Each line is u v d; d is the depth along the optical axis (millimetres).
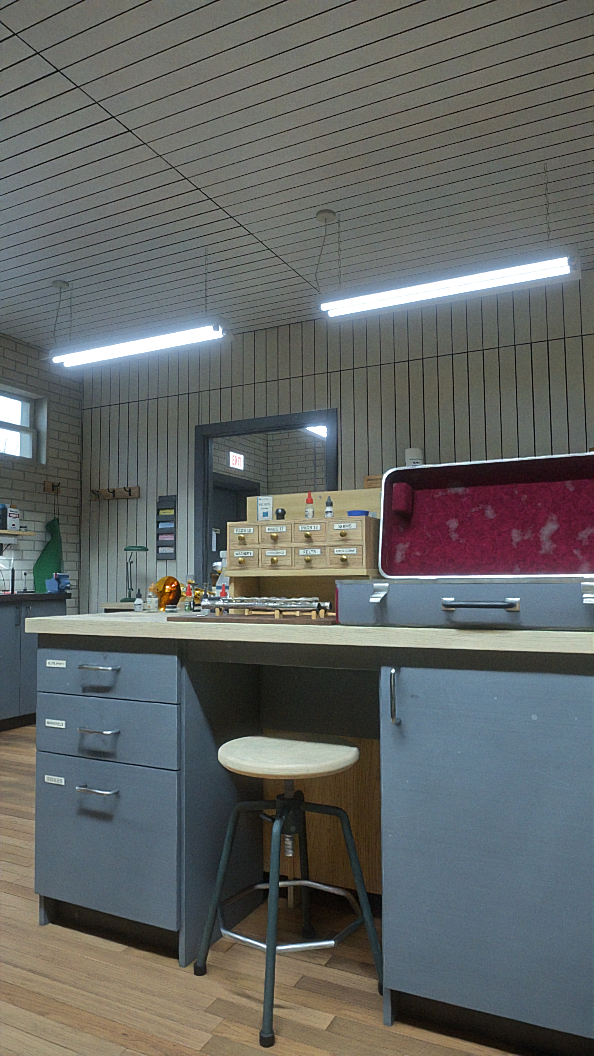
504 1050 1405
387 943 1483
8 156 3006
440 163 3092
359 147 2973
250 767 1552
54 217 3527
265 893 2144
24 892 2150
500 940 1383
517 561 1761
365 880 1953
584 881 1323
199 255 3967
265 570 1930
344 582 1551
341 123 2813
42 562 5389
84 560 5772
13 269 4113
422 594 1472
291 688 2066
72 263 4048
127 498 5607
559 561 1716
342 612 1551
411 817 1479
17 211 3461
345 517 1842
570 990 1320
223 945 1835
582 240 3806
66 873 1886
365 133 2878
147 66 2482
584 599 1297
